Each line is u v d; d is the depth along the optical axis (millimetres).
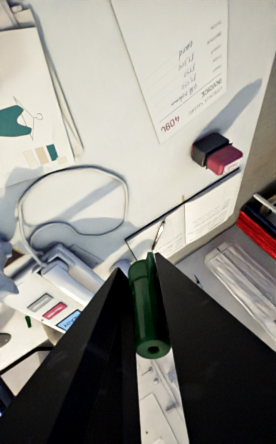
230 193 594
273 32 303
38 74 202
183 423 2325
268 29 296
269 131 1815
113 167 339
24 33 178
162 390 2518
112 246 511
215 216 660
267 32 299
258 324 2551
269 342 2440
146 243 568
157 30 230
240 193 2464
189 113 333
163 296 50
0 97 201
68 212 361
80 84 231
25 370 2629
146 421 2425
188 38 252
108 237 475
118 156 328
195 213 578
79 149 283
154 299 61
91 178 333
